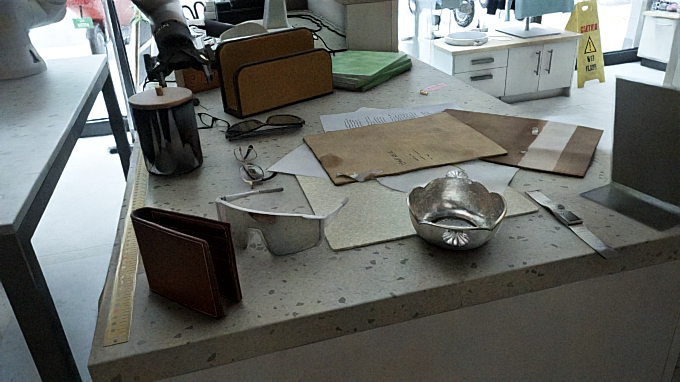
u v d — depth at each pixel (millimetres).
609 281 602
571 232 614
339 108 1081
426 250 596
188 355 489
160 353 480
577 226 620
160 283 538
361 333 536
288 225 580
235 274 517
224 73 1058
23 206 713
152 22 1145
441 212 652
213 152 900
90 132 3714
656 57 4360
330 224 653
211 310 506
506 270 555
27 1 1394
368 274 561
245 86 1030
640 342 665
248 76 1027
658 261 609
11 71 1362
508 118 959
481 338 586
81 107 1150
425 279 548
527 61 3709
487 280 552
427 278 549
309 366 536
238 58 1067
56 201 2823
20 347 1349
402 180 753
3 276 691
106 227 2539
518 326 594
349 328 529
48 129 988
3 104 1155
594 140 848
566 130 891
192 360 493
